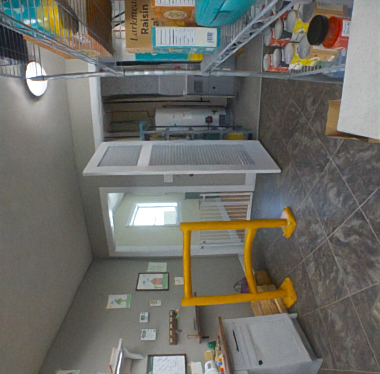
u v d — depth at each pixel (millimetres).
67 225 2647
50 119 2265
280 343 1657
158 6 546
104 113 4196
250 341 1684
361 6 203
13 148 1686
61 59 2431
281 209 2336
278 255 2390
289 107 2093
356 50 216
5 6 468
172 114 4220
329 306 1489
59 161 2483
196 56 956
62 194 2547
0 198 1534
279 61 862
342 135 1104
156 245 3822
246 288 2629
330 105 1053
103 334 2222
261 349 1620
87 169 2271
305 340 1731
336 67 678
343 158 1387
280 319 1874
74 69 2553
